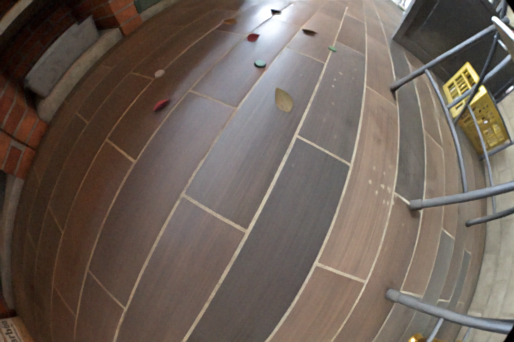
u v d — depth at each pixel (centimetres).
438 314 8.8
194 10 53.1
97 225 25.8
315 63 40.3
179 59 40.0
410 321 18.3
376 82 40.0
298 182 29.7
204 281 24.1
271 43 42.7
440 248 24.1
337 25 51.7
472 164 33.3
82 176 28.9
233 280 24.4
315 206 28.4
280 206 28.4
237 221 27.5
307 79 37.9
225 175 29.9
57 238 23.3
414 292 21.3
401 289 22.2
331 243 26.4
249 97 35.3
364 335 19.3
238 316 22.2
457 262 21.5
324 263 25.3
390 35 58.3
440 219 26.8
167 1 54.2
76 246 23.6
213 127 32.8
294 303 23.1
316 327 21.1
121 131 32.6
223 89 36.0
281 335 20.8
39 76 23.9
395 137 33.8
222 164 30.5
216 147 31.5
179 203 28.1
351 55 43.6
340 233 26.9
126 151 31.0
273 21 48.3
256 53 40.7
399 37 50.1
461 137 37.4
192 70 38.2
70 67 36.6
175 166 30.2
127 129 32.7
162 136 32.1
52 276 19.2
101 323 18.1
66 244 23.3
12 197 20.5
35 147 30.1
